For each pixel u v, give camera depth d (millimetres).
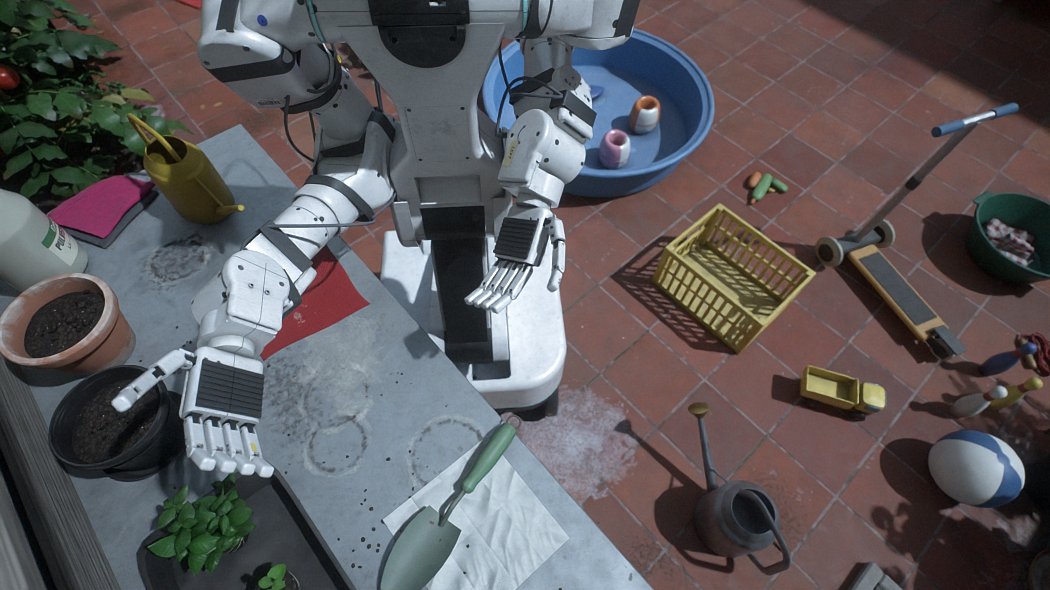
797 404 1754
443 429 854
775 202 2205
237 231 1048
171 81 2504
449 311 1203
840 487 1620
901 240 2119
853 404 1653
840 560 1515
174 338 925
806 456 1666
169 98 1784
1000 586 1491
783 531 1551
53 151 1305
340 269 1006
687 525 1554
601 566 758
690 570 1493
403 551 753
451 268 1105
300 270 755
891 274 1946
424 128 777
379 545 764
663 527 1549
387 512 788
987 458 1467
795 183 2265
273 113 2408
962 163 2350
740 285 1980
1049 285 2023
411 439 845
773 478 1628
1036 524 1578
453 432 852
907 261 2066
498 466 825
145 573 696
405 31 621
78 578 666
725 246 2083
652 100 2326
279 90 700
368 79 2546
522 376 1375
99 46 1779
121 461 715
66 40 1323
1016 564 1521
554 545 769
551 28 648
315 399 875
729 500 1395
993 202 2075
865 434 1707
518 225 775
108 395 780
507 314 1469
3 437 733
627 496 1591
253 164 1140
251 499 789
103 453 743
